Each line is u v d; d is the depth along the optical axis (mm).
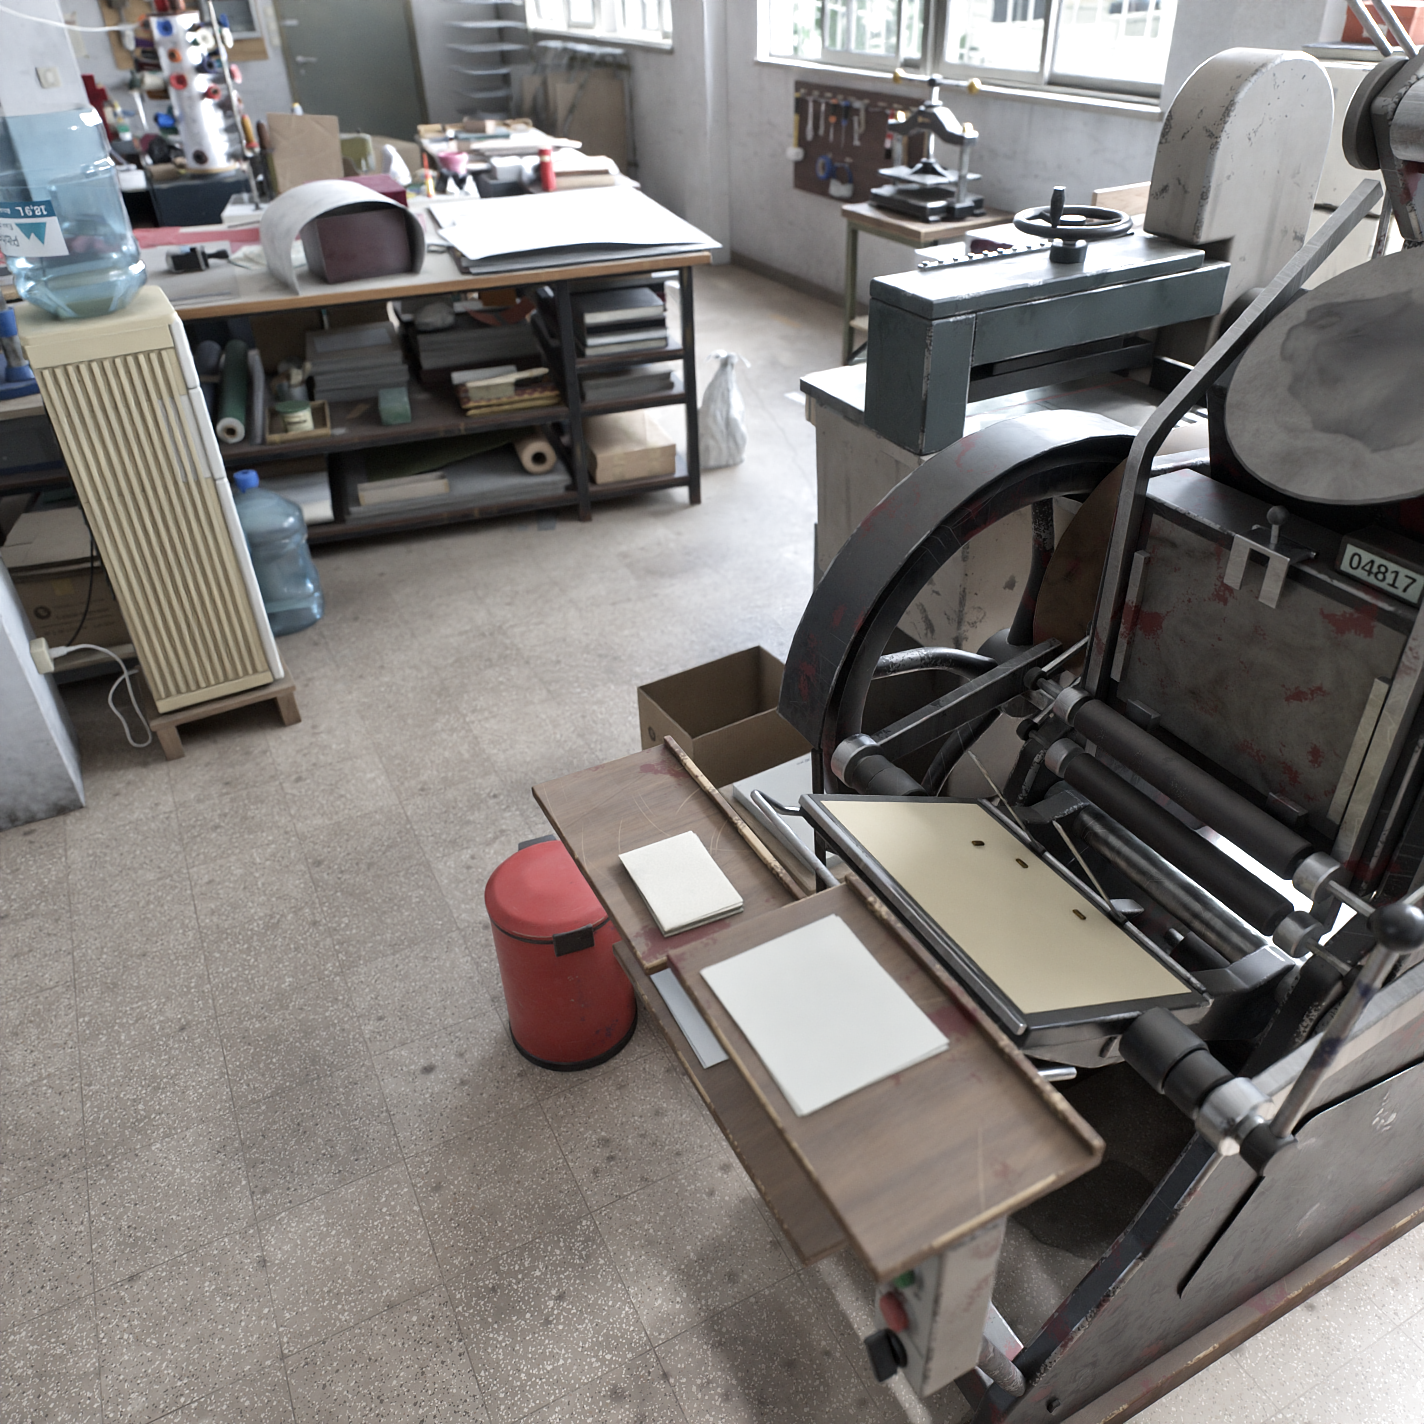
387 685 3274
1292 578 1204
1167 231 2296
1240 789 1352
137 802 2857
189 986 2342
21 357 2861
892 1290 894
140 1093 2126
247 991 2326
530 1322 1751
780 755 2777
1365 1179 1628
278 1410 1657
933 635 2417
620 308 3816
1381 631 1128
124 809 2835
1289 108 2185
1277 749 1284
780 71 6253
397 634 3515
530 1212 1902
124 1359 1724
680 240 3747
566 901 1967
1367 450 1130
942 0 5096
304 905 2531
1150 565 1377
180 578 2803
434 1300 1784
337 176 5348
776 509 4192
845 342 5469
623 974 2098
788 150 6218
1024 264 2195
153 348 2525
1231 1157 1342
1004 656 1760
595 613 3587
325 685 3284
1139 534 1380
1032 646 1701
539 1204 1914
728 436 4463
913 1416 1624
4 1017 2289
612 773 1409
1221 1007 1276
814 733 1604
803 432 4828
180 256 3651
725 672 2916
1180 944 1892
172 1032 2244
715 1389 1662
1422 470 1086
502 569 3858
